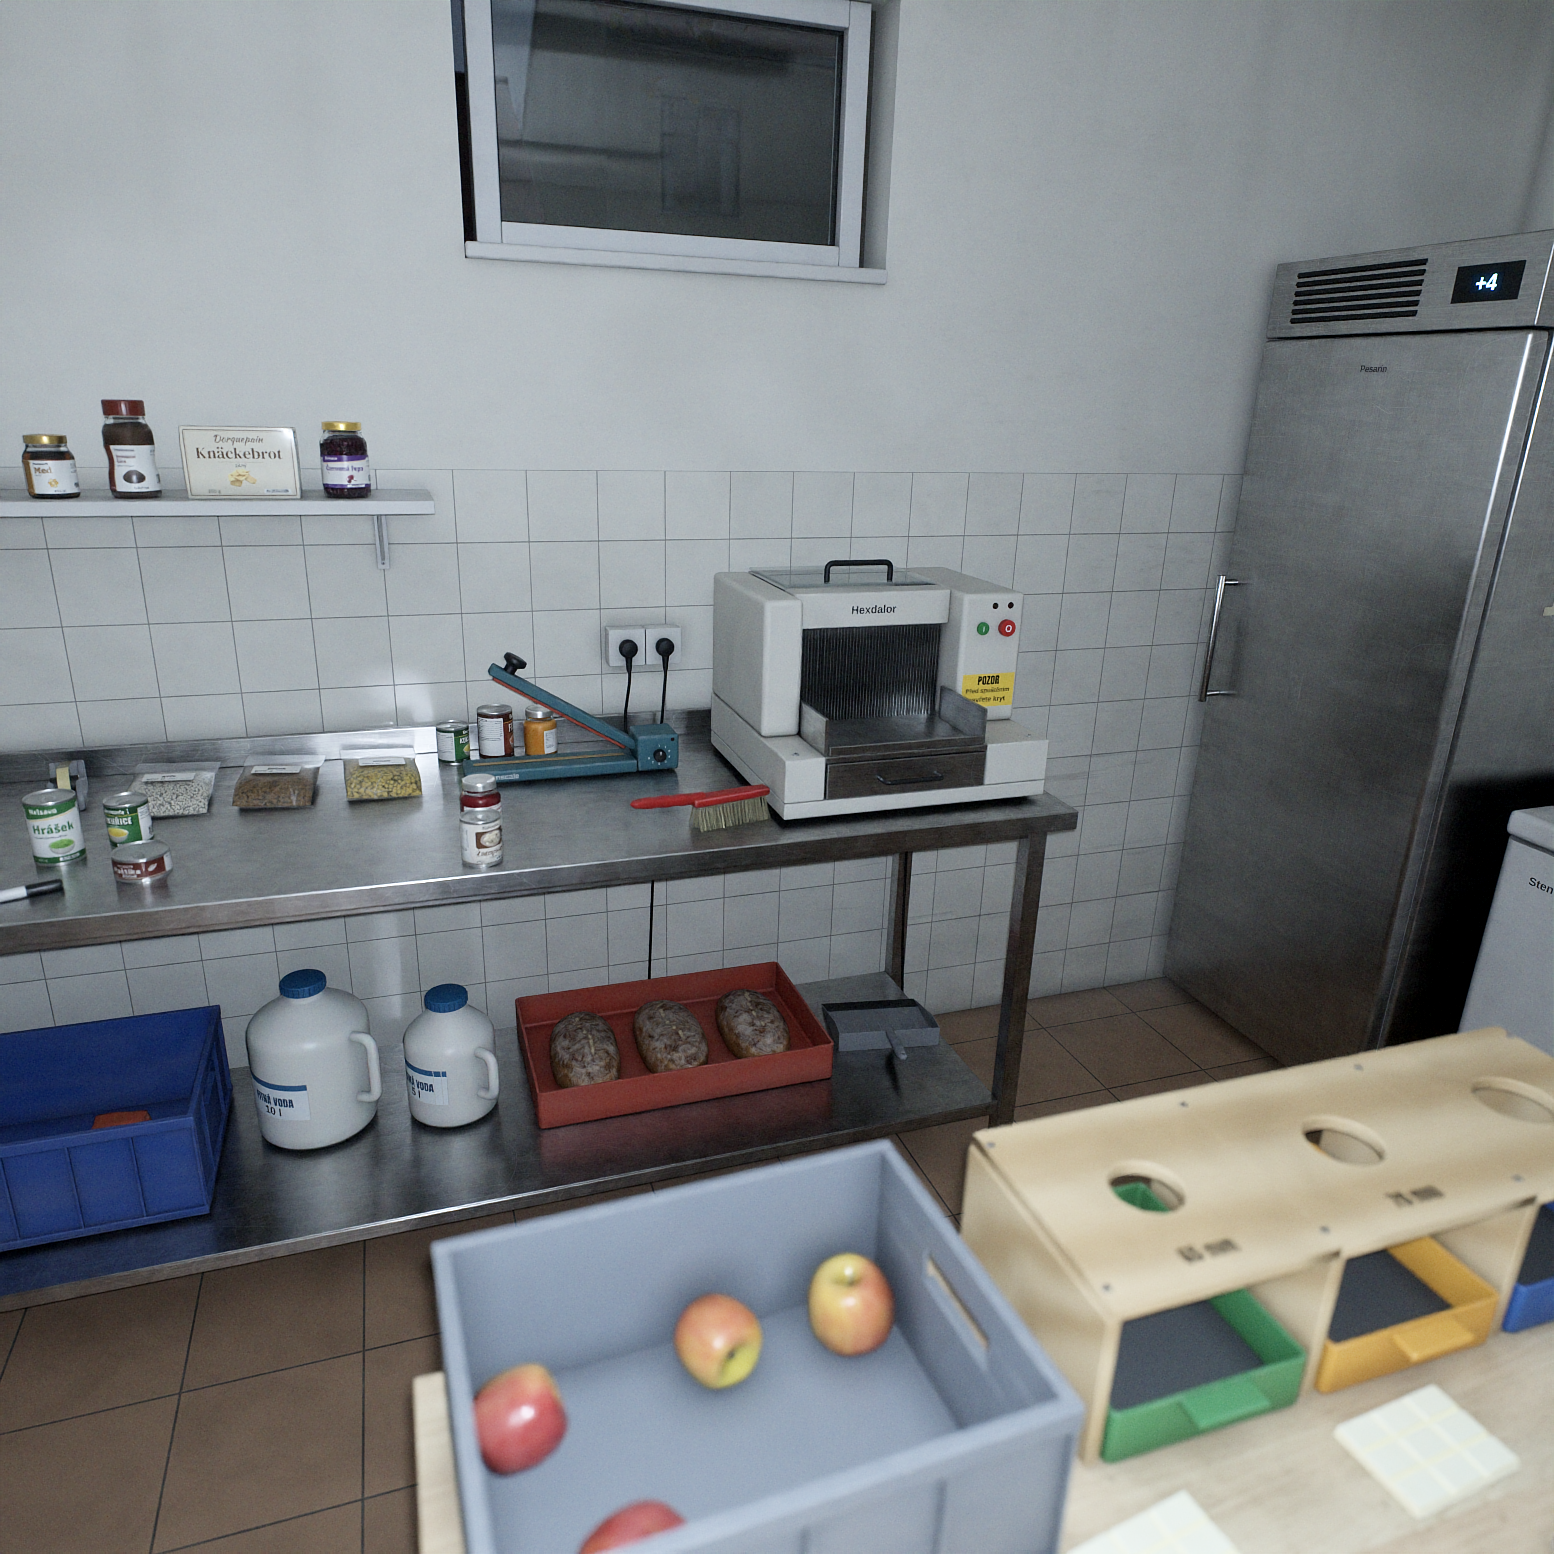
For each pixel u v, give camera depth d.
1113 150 2.524
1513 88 2.810
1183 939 3.236
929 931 3.066
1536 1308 1.027
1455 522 2.308
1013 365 2.612
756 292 2.370
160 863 1.785
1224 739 3.007
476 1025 2.292
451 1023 2.262
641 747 2.313
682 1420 0.905
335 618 2.305
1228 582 2.901
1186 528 2.915
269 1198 2.093
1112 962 3.325
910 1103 2.430
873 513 2.617
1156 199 2.595
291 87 1.994
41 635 2.142
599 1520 0.823
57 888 1.730
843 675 2.276
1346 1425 0.923
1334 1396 0.961
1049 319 2.605
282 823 2.023
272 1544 1.678
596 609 2.477
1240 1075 2.925
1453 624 2.331
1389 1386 0.973
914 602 2.238
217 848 1.908
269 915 1.747
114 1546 1.668
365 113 2.042
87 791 2.135
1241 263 2.720
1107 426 2.744
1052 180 2.500
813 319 2.427
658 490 2.437
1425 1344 0.951
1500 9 2.727
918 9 2.293
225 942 2.447
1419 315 2.352
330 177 2.056
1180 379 2.768
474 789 1.946
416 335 2.186
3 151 1.893
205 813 2.059
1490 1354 1.009
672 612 2.536
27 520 2.075
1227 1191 0.967
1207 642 2.952
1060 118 2.461
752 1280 0.990
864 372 2.502
